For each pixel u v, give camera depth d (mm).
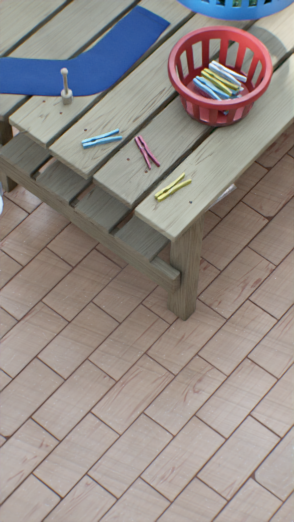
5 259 2667
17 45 2391
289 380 2524
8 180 2719
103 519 2366
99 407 2488
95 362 2540
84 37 2390
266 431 2465
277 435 2461
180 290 2503
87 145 2244
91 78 2331
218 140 2264
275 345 2565
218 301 2618
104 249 2683
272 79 2341
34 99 2309
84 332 2576
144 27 2399
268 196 2760
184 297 2512
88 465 2423
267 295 2628
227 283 2642
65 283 2637
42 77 2331
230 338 2573
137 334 2575
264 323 2592
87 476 2411
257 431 2465
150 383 2517
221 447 2446
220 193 2213
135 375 2526
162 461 2429
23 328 2579
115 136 2266
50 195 2540
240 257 2676
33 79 2328
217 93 2254
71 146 2253
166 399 2498
